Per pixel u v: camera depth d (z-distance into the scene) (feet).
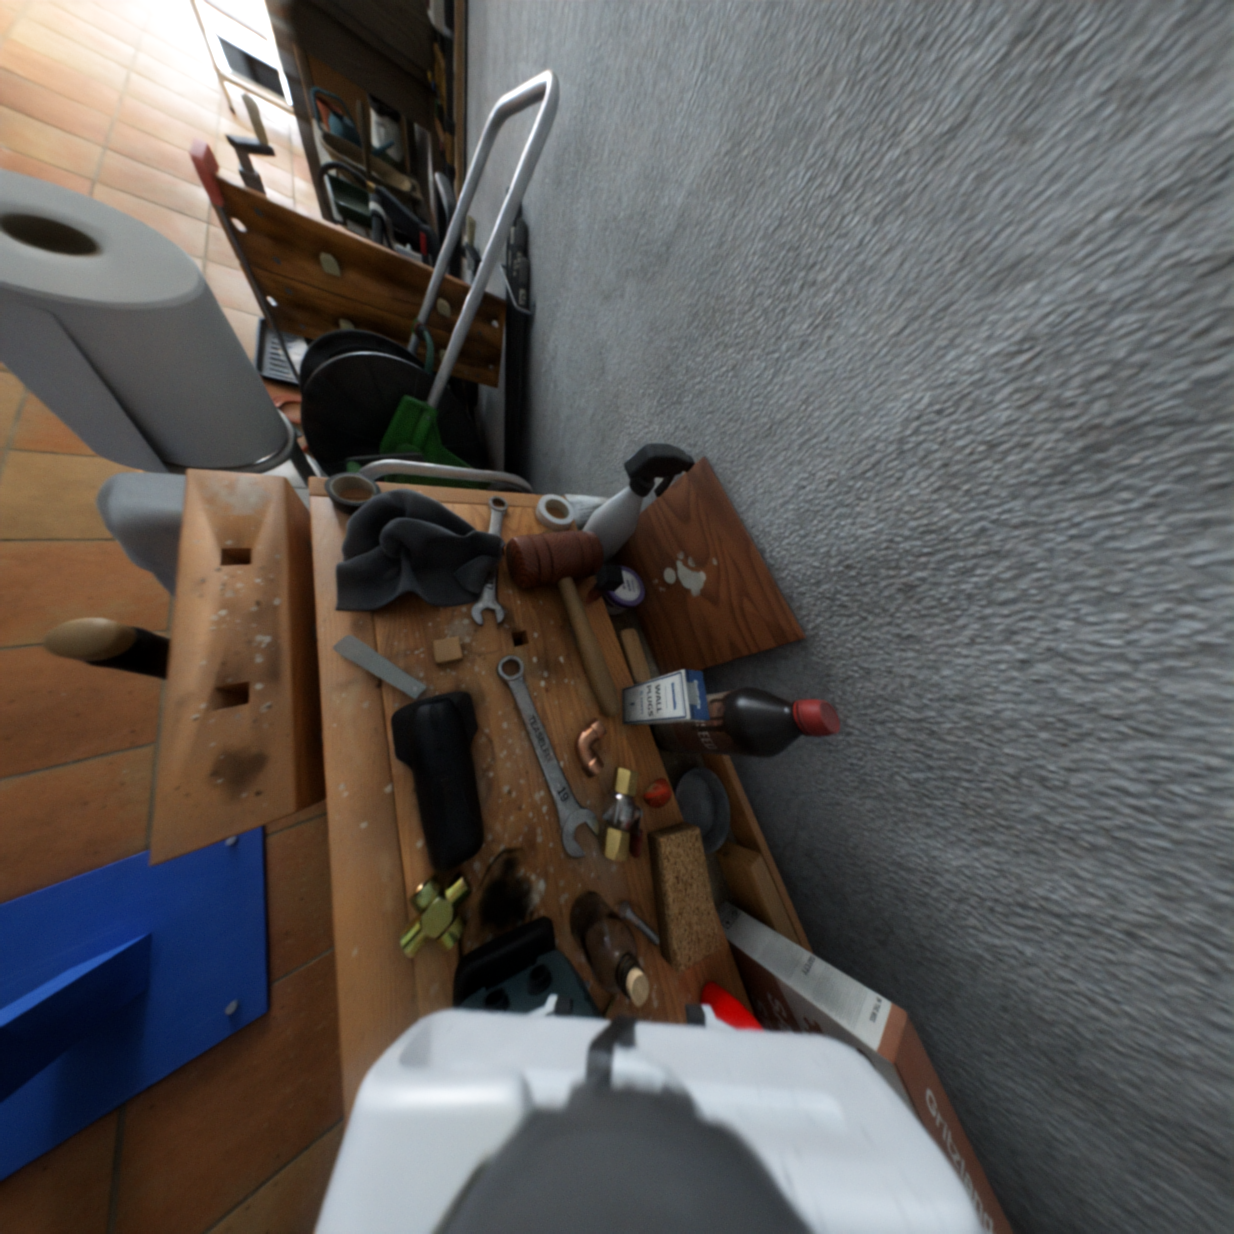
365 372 1.882
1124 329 0.547
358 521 0.928
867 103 0.780
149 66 5.263
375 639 0.946
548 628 1.242
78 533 2.587
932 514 0.788
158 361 1.219
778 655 1.230
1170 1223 0.659
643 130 1.379
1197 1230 0.633
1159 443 0.540
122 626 0.722
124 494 1.079
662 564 1.535
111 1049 1.770
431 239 2.691
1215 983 0.574
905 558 0.848
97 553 2.591
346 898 0.702
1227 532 0.508
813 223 0.910
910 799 0.934
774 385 1.071
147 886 2.037
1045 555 0.658
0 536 2.387
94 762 2.162
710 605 1.353
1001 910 0.803
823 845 1.186
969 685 0.785
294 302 2.338
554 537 1.168
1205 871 0.565
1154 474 0.549
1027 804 0.736
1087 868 0.677
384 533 0.917
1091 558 0.614
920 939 0.961
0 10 4.353
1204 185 0.477
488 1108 0.266
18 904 1.819
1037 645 0.687
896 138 0.746
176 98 5.247
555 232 2.162
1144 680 0.586
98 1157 1.658
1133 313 0.538
